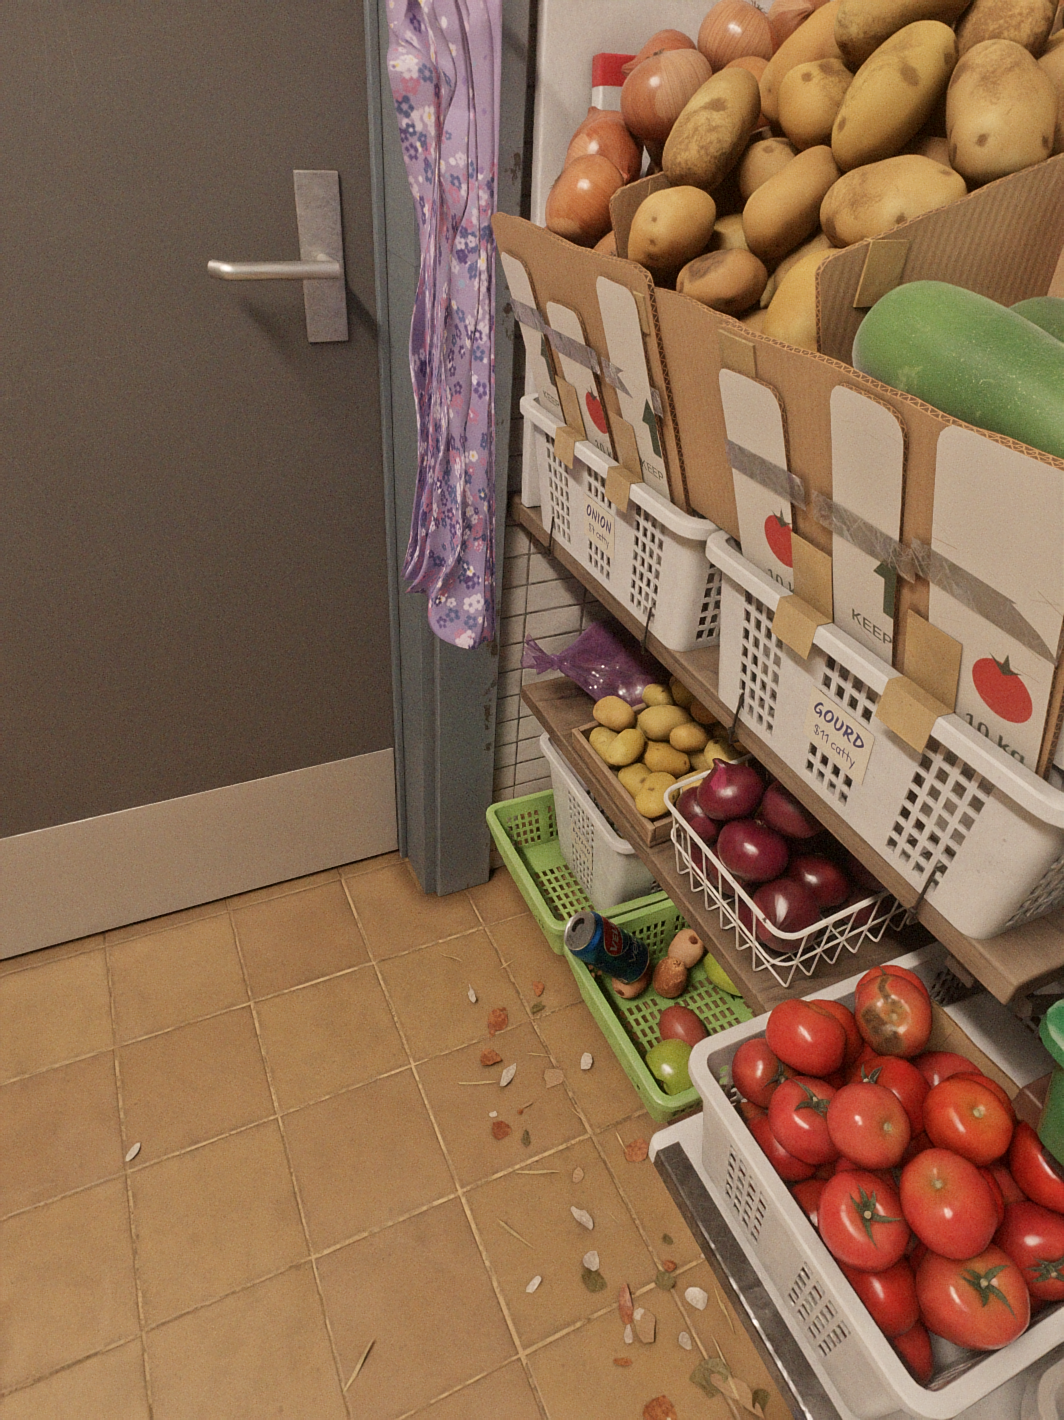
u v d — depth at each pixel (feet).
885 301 1.591
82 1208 3.689
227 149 3.019
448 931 4.966
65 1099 4.058
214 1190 3.778
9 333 3.057
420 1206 3.777
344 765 4.831
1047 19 1.807
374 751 4.871
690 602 2.757
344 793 4.949
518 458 3.804
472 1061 4.335
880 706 1.950
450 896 5.172
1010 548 1.447
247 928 4.897
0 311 3.010
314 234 3.265
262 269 3.090
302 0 2.875
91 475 3.434
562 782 4.371
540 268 2.673
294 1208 3.740
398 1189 3.828
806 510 1.992
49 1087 4.099
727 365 1.972
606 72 2.908
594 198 2.401
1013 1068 2.873
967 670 1.725
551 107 2.965
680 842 3.574
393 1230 3.694
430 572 3.548
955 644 1.711
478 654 4.222
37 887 4.433
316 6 2.899
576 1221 3.767
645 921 4.121
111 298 3.125
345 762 4.821
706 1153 2.824
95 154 2.877
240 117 2.983
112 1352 3.295
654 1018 4.032
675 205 2.031
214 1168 3.852
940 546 1.605
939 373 1.475
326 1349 3.344
